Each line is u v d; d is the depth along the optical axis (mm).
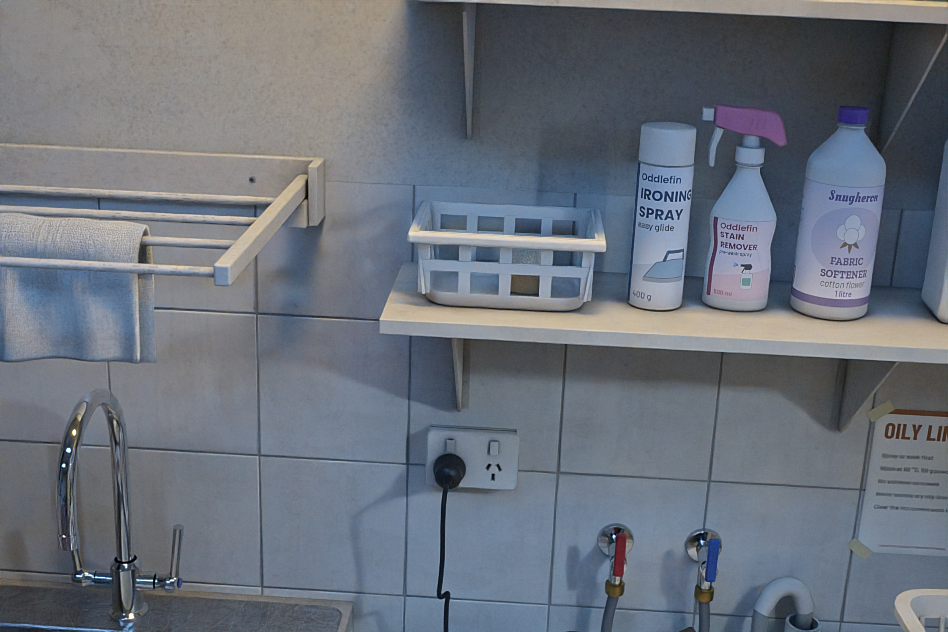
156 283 1626
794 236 1562
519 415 1656
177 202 1591
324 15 1509
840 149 1381
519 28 1501
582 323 1383
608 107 1525
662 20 1489
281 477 1703
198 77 1540
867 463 1651
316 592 1756
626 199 1559
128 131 1566
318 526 1723
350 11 1506
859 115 1377
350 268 1606
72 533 1443
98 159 1565
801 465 1657
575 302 1416
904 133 1515
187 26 1522
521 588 1736
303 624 1689
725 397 1633
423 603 1752
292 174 1557
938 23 1243
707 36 1492
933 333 1396
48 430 1701
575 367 1631
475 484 1655
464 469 1640
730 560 1705
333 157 1562
